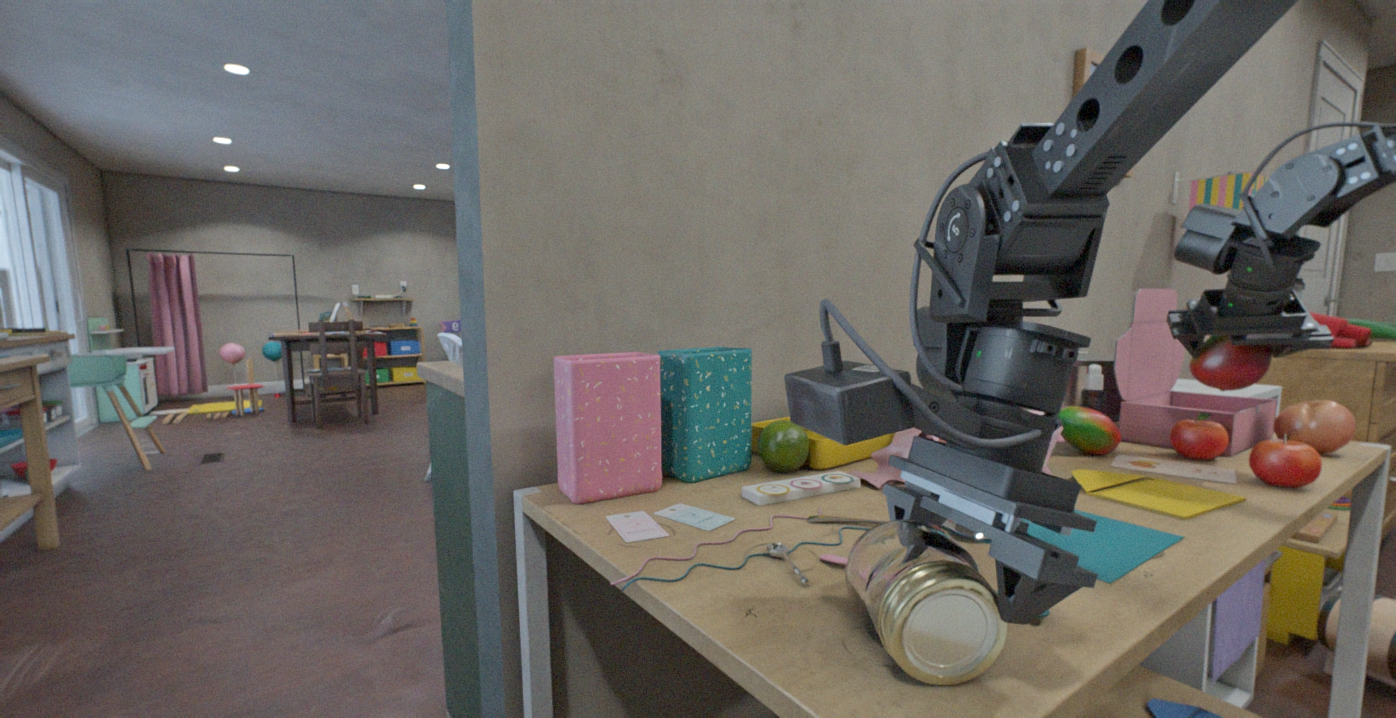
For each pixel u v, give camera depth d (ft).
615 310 2.725
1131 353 3.184
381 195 24.705
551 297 2.548
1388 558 7.365
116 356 12.466
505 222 2.410
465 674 3.637
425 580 6.967
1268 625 5.611
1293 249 2.224
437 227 26.047
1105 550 1.789
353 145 17.213
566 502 2.308
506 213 2.409
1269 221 2.217
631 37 2.650
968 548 1.822
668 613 1.501
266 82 12.447
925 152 3.908
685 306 2.940
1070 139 1.011
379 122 15.139
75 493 10.570
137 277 20.726
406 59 11.356
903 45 3.693
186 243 21.363
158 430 16.089
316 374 15.853
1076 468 2.686
